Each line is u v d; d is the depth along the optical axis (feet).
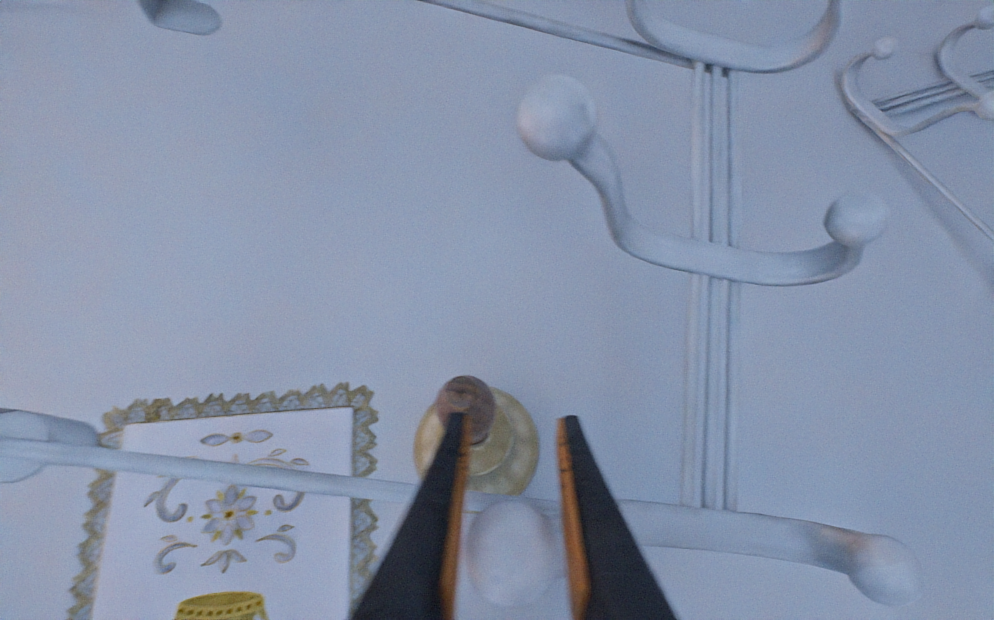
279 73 1.475
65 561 1.024
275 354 1.181
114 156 1.367
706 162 1.386
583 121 0.388
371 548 1.040
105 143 1.381
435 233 1.298
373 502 1.071
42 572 1.017
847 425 1.141
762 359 1.192
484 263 1.270
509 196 1.340
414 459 1.092
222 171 1.355
